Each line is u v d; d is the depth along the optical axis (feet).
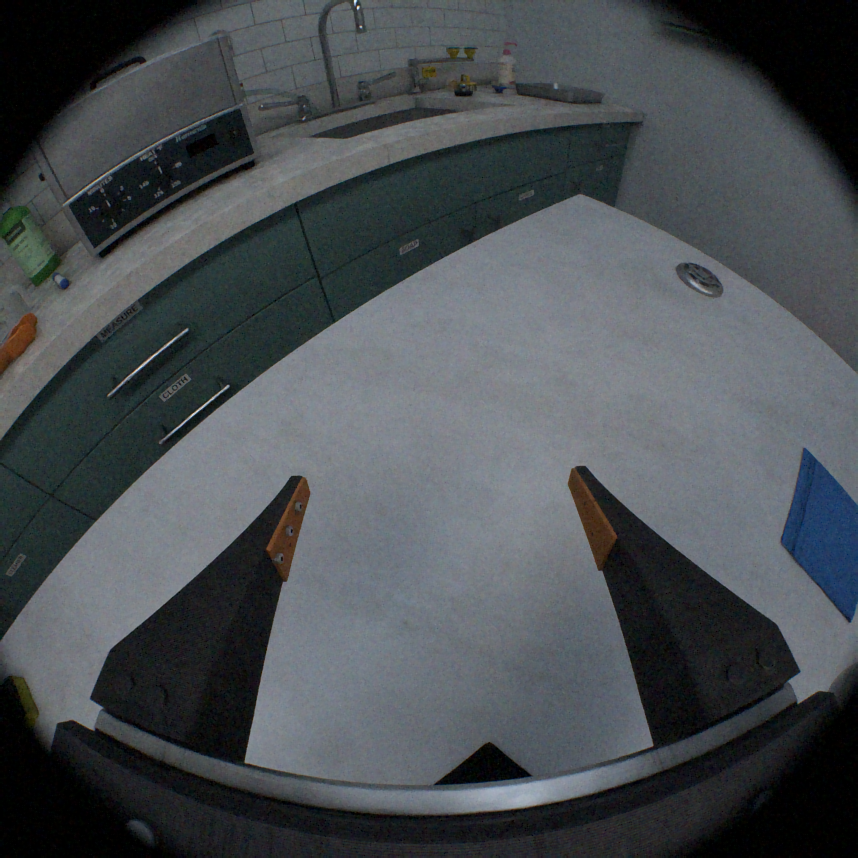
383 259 2.050
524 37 2.610
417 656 0.765
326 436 1.104
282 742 0.647
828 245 1.833
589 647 0.735
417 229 2.065
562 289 1.409
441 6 2.040
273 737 0.653
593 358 1.197
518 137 2.003
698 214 2.987
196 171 1.255
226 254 1.349
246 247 1.399
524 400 1.121
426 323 1.336
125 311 1.133
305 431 1.120
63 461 1.198
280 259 1.574
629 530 0.244
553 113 1.866
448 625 0.800
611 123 2.511
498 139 1.916
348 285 2.000
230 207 1.127
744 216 2.525
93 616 0.796
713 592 0.177
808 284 2.311
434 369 1.212
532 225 1.729
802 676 0.535
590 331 1.268
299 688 0.727
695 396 1.085
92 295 0.953
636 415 1.063
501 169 2.144
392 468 1.031
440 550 0.900
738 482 0.903
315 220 1.559
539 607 0.803
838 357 1.158
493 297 1.396
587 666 0.711
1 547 0.976
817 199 1.642
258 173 1.360
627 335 1.251
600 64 2.376
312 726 0.674
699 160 2.497
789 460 0.912
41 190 1.169
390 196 1.756
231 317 1.580
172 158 1.114
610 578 0.248
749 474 0.910
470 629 0.791
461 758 0.622
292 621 0.819
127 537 0.953
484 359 1.221
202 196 1.325
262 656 0.210
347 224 1.706
